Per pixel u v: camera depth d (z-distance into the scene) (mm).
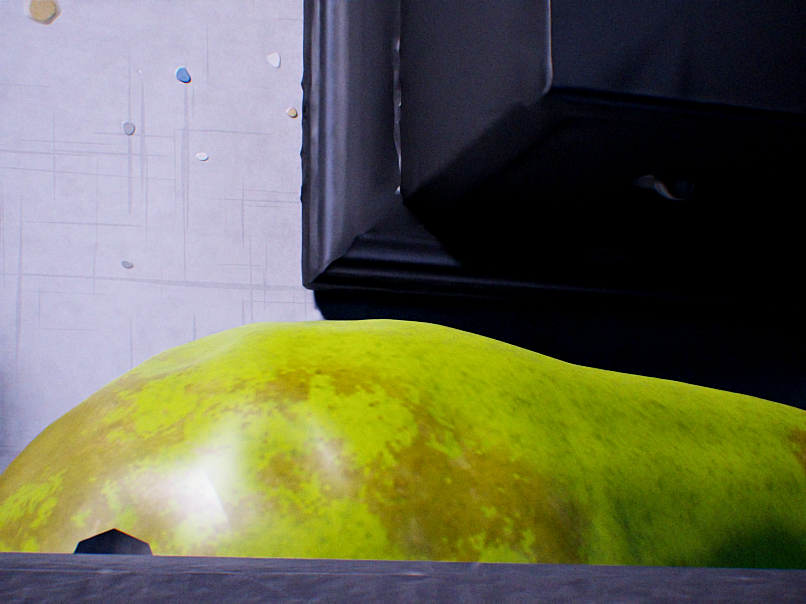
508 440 124
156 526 117
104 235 479
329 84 489
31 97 480
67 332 471
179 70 494
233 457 119
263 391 122
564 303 503
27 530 122
